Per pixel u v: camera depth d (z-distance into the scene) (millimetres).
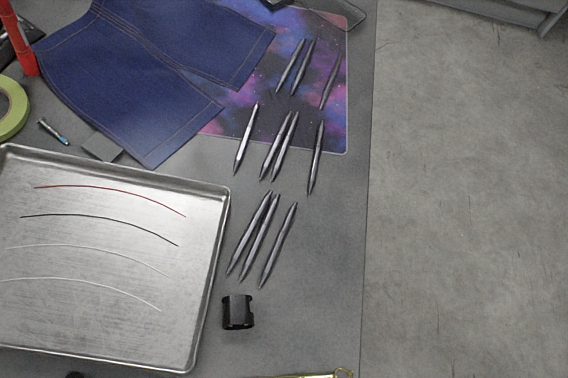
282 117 724
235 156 667
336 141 723
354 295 610
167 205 613
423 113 1950
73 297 537
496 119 2020
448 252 1656
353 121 750
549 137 2033
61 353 489
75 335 518
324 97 747
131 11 725
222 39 770
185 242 594
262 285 592
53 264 549
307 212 655
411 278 1579
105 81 686
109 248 571
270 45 791
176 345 534
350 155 716
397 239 1640
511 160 1924
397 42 2126
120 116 660
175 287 565
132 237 584
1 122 613
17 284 531
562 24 2451
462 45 2208
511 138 1984
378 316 1492
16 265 541
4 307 517
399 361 1437
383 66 2034
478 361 1488
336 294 606
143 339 530
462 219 1736
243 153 670
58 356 496
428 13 2270
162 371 503
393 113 1916
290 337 568
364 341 1445
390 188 1737
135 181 620
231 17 797
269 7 827
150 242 585
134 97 683
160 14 765
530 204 1834
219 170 658
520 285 1651
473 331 1533
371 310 1497
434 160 1842
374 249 1603
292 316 581
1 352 500
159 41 737
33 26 694
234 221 626
